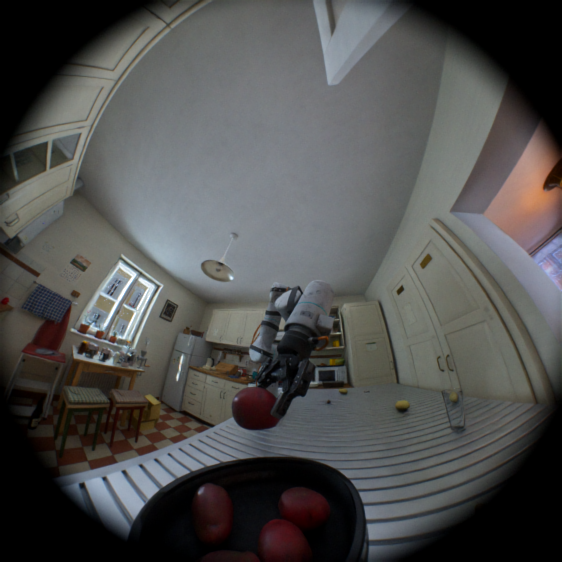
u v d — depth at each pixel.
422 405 0.363
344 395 0.867
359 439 0.276
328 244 1.462
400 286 1.118
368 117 0.458
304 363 0.191
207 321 2.931
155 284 2.031
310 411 0.601
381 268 1.653
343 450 0.235
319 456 0.224
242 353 2.299
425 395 0.451
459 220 0.441
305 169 0.831
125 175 0.676
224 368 1.929
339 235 1.339
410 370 0.861
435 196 0.575
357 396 0.788
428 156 0.495
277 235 1.406
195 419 1.272
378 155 0.645
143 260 1.678
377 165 0.707
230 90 0.381
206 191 0.975
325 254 1.600
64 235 0.529
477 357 0.289
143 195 0.893
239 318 2.418
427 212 0.695
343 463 0.180
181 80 0.268
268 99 0.444
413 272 0.902
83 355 0.508
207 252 1.659
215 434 0.295
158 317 1.875
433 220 0.610
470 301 0.381
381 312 1.706
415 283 0.884
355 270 1.816
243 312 2.476
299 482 0.122
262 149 0.718
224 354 2.297
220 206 1.114
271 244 1.520
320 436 0.335
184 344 2.003
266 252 1.634
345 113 0.471
